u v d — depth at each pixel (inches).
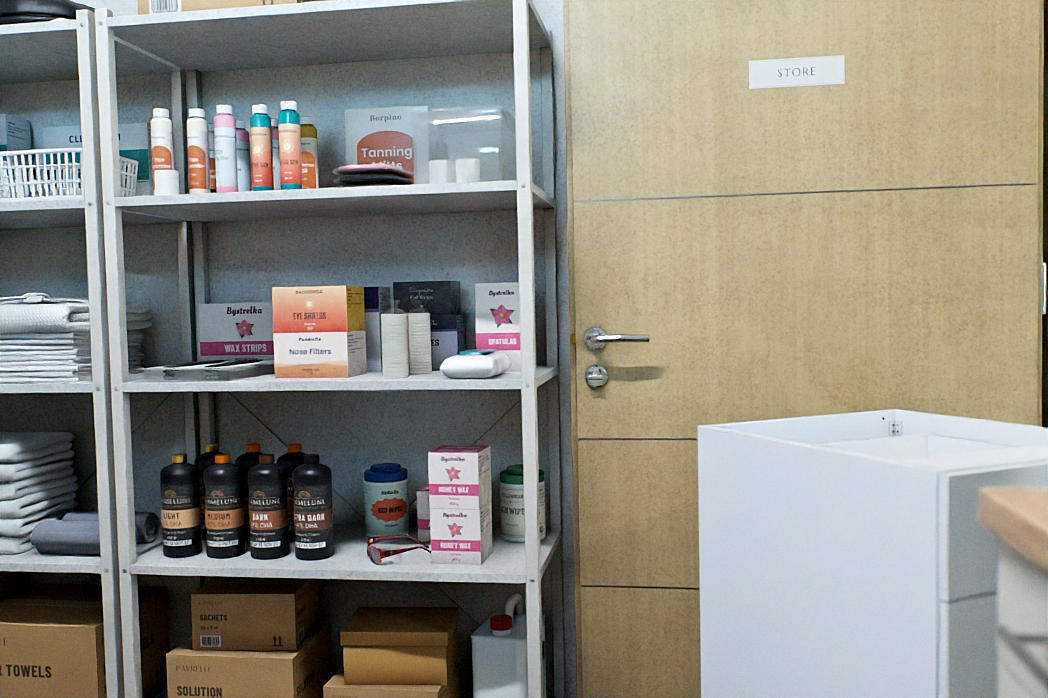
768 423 75.87
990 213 81.57
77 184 95.21
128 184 92.21
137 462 102.03
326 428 98.56
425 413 96.85
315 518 84.12
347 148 90.99
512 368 86.27
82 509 103.32
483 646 85.29
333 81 96.49
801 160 83.72
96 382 83.70
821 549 61.84
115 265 82.84
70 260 101.98
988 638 54.20
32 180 86.46
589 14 85.87
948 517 52.63
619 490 87.73
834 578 60.85
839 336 84.01
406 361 82.50
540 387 94.89
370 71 95.85
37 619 90.05
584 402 87.80
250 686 85.84
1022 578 39.41
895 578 56.17
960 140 81.63
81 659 87.85
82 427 102.80
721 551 71.81
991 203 81.51
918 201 82.41
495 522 96.33
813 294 84.17
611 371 87.26
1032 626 38.37
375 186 78.95
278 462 91.35
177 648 88.34
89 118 82.49
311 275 97.93
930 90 81.79
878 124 82.58
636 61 85.45
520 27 76.37
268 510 84.71
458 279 95.59
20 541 88.81
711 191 85.04
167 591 102.29
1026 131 80.79
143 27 82.29
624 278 86.64
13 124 98.22
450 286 90.12
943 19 81.33
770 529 66.46
